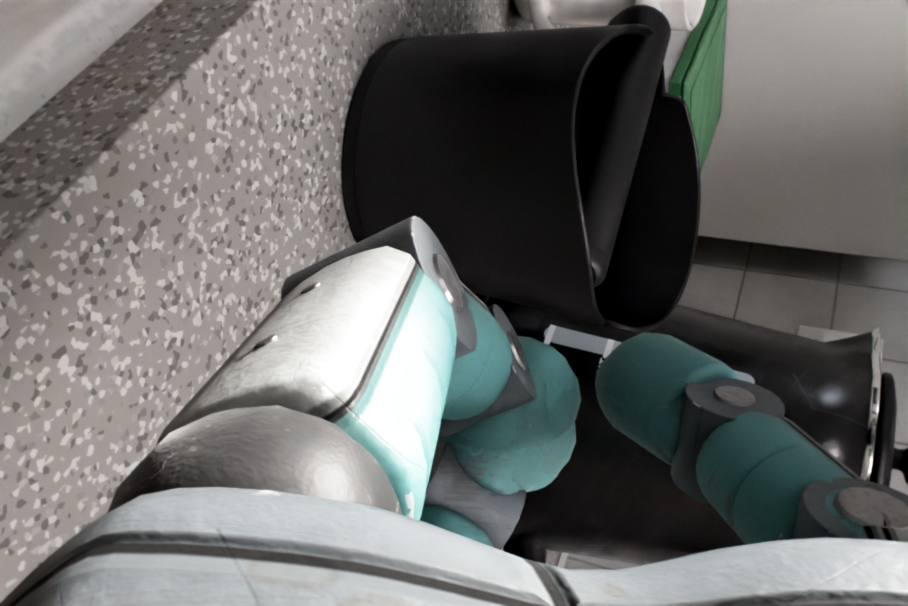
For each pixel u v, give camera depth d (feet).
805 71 2.449
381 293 0.250
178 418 0.198
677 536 1.319
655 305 1.166
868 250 2.798
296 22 0.933
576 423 1.326
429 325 0.264
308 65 0.966
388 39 1.123
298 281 0.319
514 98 0.957
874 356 1.369
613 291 1.194
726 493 0.409
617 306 1.162
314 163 1.008
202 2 0.892
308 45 0.960
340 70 1.029
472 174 0.973
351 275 0.266
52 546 0.730
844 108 2.483
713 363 0.478
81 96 0.795
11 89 0.865
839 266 3.122
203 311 0.865
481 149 0.965
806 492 0.363
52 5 0.962
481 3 1.382
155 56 0.825
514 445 0.437
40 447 0.701
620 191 0.998
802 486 0.374
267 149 0.921
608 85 1.048
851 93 2.443
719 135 2.705
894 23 2.262
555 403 0.444
